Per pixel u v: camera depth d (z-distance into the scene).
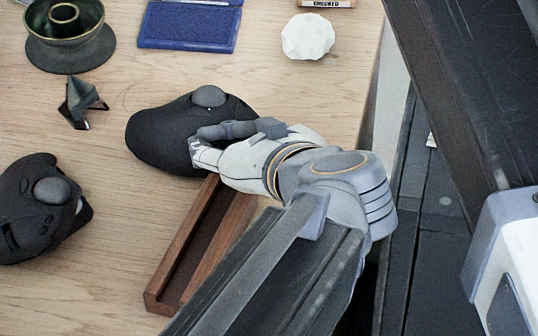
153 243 1.158
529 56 0.542
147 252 1.152
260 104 1.268
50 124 1.253
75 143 1.237
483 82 0.536
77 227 1.165
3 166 1.219
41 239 1.108
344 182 0.897
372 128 1.635
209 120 1.178
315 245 0.802
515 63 0.540
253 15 1.350
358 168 0.912
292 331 0.708
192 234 1.128
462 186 0.562
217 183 1.156
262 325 0.710
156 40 1.311
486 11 0.557
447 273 1.229
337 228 0.827
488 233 0.500
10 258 1.122
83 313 1.110
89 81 1.291
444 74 0.553
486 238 0.505
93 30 1.266
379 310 1.316
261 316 0.718
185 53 1.315
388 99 1.646
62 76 1.295
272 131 1.028
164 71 1.299
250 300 0.732
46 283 1.131
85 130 1.248
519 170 0.510
